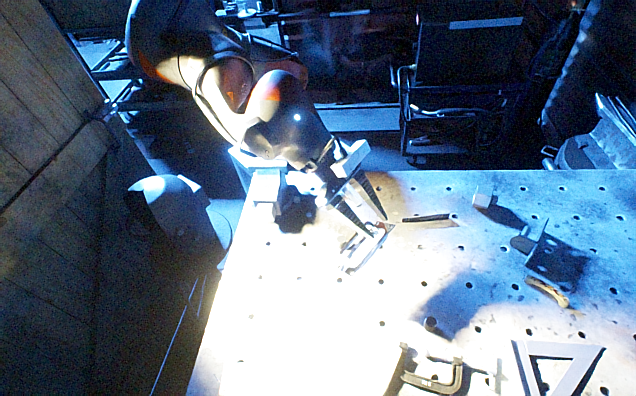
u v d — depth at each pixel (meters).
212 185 2.380
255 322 0.769
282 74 0.630
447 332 0.711
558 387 0.618
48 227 1.010
